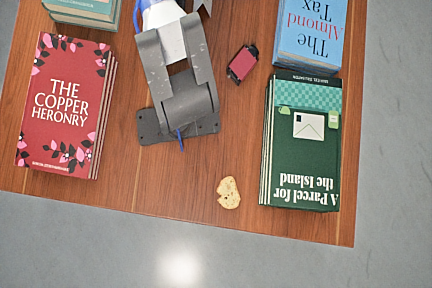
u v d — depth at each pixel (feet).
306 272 5.505
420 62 6.146
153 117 2.994
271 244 5.497
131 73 3.052
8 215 5.131
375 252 5.661
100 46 2.732
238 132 3.092
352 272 5.583
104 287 5.162
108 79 2.815
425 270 5.717
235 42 3.185
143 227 5.321
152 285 5.238
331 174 2.716
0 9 5.466
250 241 5.468
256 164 3.077
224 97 3.115
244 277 5.395
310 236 3.054
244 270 5.407
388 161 5.865
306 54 2.918
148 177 2.965
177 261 5.317
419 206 5.833
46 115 2.628
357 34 3.326
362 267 5.609
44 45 2.686
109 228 5.266
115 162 2.950
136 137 2.993
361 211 5.714
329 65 2.987
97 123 2.740
